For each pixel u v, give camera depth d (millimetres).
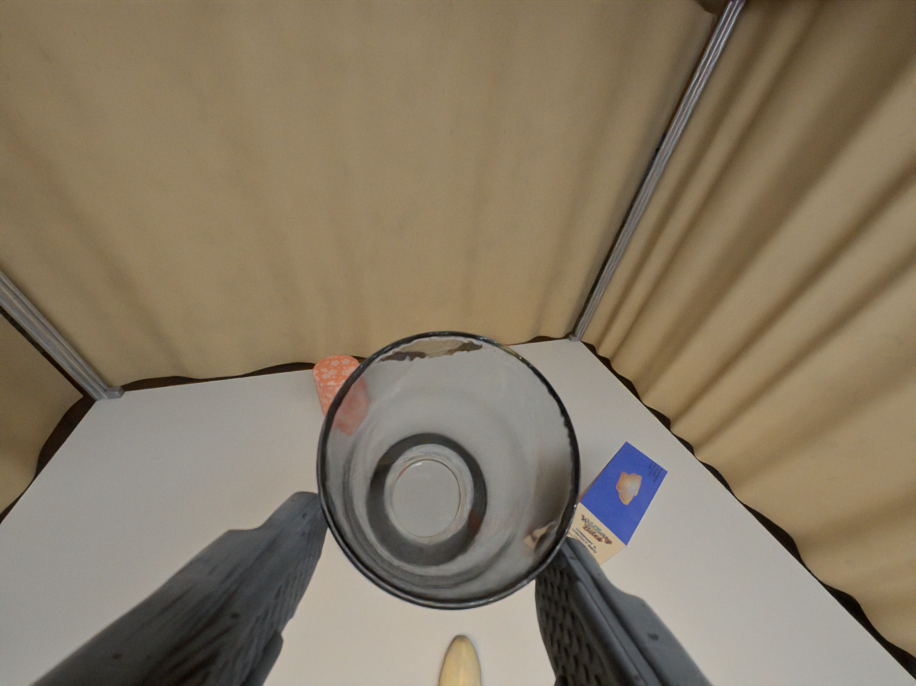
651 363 781
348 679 356
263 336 676
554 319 940
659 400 757
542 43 498
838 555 482
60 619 366
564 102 552
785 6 482
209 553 58
